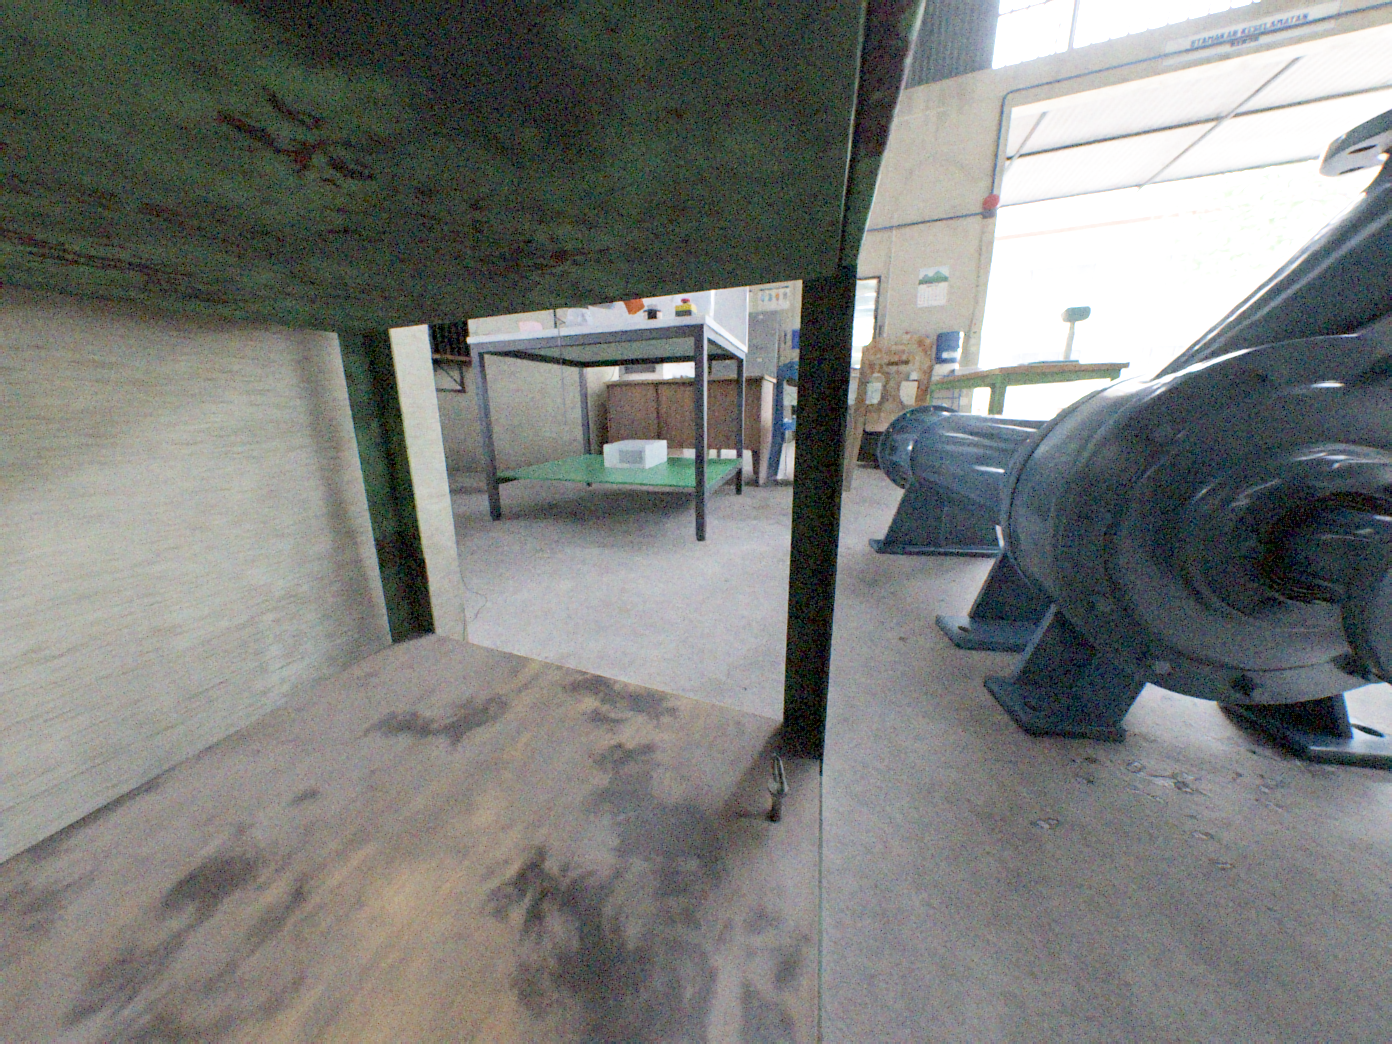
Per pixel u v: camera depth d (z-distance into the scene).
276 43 0.110
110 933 0.283
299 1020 0.241
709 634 0.985
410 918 0.288
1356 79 4.452
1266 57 3.842
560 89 0.128
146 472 0.411
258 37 0.108
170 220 0.210
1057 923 0.432
